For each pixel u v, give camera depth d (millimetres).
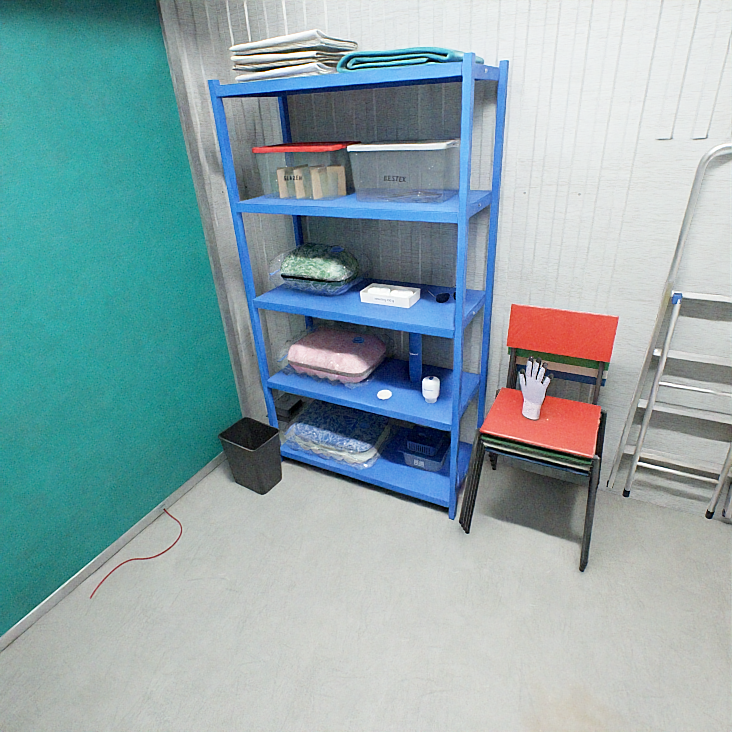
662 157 1632
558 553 1995
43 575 1834
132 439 2092
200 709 1537
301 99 2133
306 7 1951
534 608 1785
